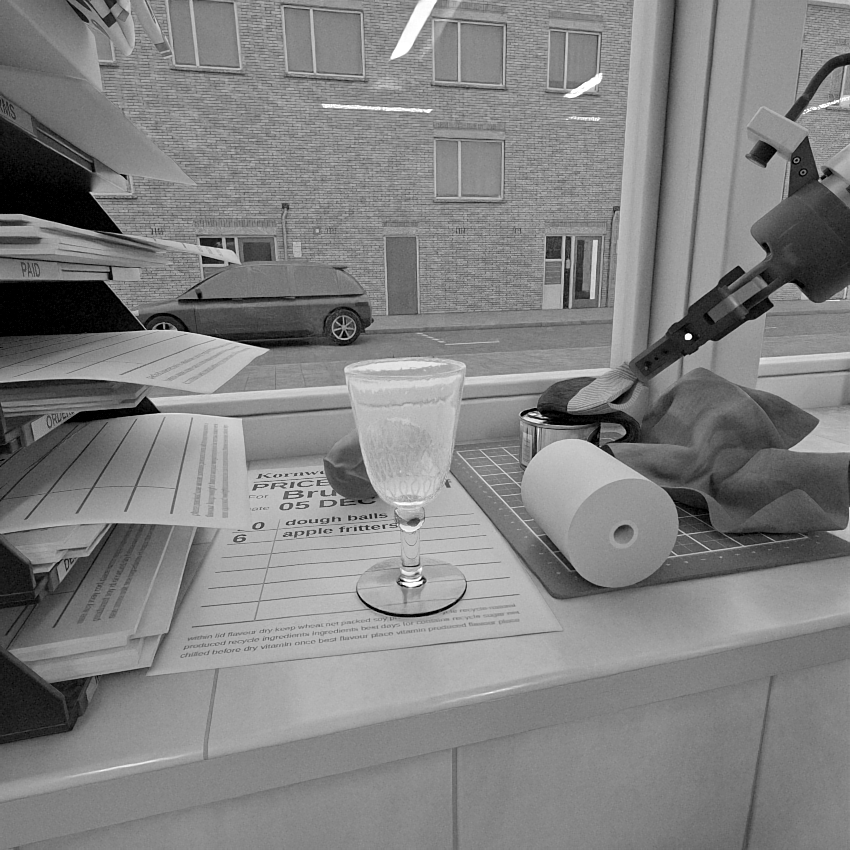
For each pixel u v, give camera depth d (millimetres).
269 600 328
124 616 266
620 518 316
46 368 235
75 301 412
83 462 321
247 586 343
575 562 318
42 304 408
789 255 373
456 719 251
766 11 503
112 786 218
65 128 265
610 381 475
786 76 523
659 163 627
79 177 341
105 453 337
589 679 266
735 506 416
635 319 668
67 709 235
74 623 261
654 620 302
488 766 296
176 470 319
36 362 253
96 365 240
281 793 268
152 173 362
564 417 501
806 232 366
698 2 560
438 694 252
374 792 282
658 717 319
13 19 280
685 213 595
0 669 216
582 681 265
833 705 354
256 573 358
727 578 341
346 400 605
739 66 518
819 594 322
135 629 258
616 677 269
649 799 333
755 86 518
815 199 365
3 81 202
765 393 467
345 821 282
